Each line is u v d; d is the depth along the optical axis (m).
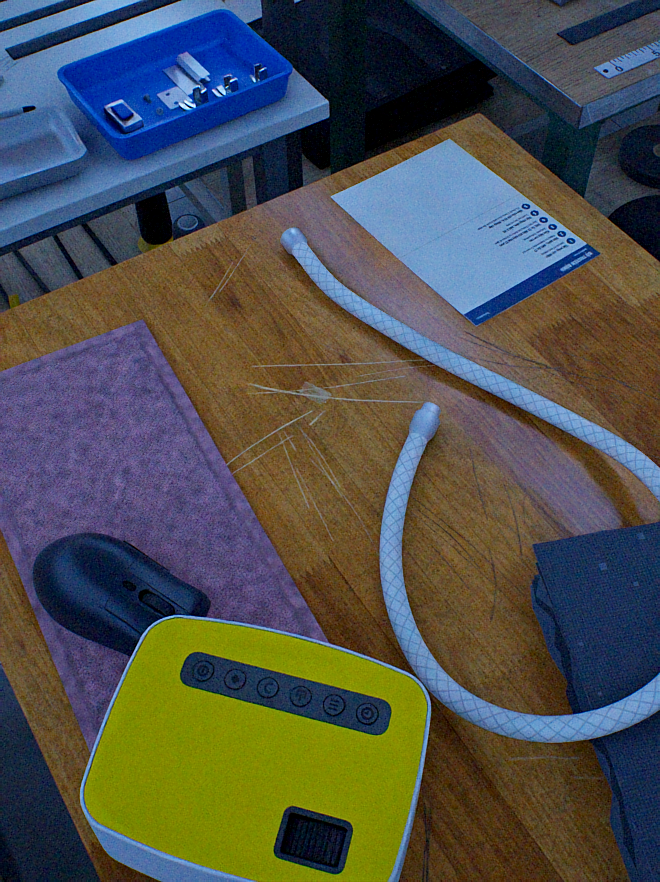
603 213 1.791
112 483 0.748
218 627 0.593
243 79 1.056
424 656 0.647
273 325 0.849
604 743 0.593
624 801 0.586
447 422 0.784
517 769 0.620
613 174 1.855
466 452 0.766
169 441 0.771
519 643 0.671
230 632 0.591
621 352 0.824
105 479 0.750
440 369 0.816
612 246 0.900
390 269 0.887
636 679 0.616
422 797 0.611
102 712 0.642
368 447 0.770
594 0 1.072
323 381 0.811
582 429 0.754
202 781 0.539
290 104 1.035
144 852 0.525
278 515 0.734
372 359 0.824
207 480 0.749
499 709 0.611
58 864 1.312
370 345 0.833
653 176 1.813
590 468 0.755
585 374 0.811
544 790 0.612
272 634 0.592
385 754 0.549
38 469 0.757
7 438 0.776
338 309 0.859
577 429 0.757
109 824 0.527
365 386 0.807
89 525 0.726
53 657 0.665
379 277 0.881
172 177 0.994
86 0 1.161
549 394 0.799
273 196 1.137
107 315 0.859
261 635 0.590
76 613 0.655
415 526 0.727
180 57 1.066
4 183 0.928
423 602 0.690
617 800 0.603
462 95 1.932
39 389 0.805
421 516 0.732
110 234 1.600
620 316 0.849
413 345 0.816
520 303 0.860
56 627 0.678
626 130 1.933
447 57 1.881
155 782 0.538
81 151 0.954
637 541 0.675
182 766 0.544
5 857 1.210
